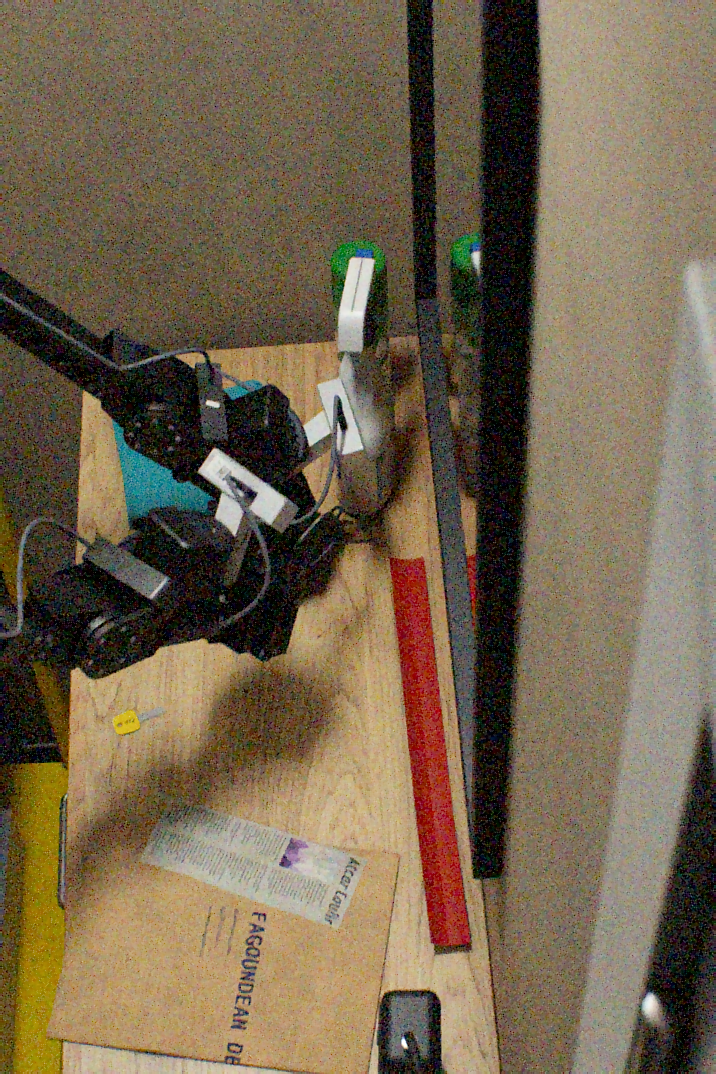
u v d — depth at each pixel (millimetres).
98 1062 1569
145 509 1903
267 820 1708
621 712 686
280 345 2102
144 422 1664
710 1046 519
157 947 1628
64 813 1811
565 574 844
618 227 609
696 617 434
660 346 546
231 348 2100
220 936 1635
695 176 471
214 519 1561
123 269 1992
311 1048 1570
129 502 1909
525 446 994
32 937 2459
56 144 1847
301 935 1634
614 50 585
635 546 625
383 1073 1425
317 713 1775
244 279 2017
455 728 1761
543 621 961
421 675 1794
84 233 1946
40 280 1996
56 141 1844
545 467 899
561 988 983
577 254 720
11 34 1734
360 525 1906
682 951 537
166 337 2079
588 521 747
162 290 2021
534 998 1168
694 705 443
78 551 1897
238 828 1700
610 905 629
